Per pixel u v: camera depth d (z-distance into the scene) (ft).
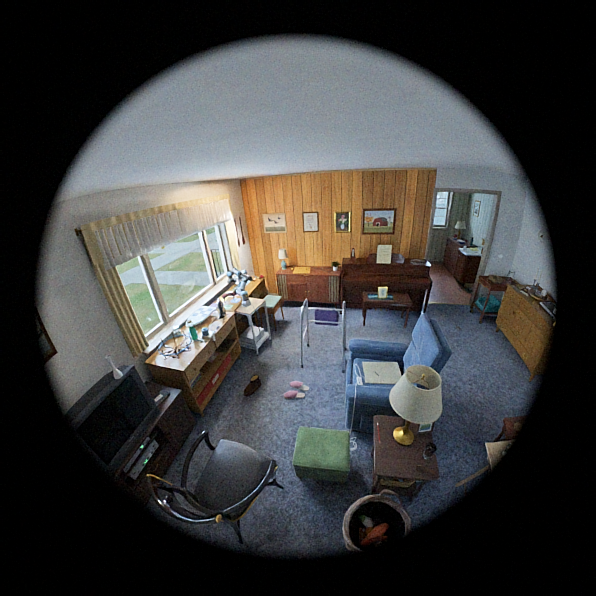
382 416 5.750
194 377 8.172
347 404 6.642
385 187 11.768
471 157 4.490
